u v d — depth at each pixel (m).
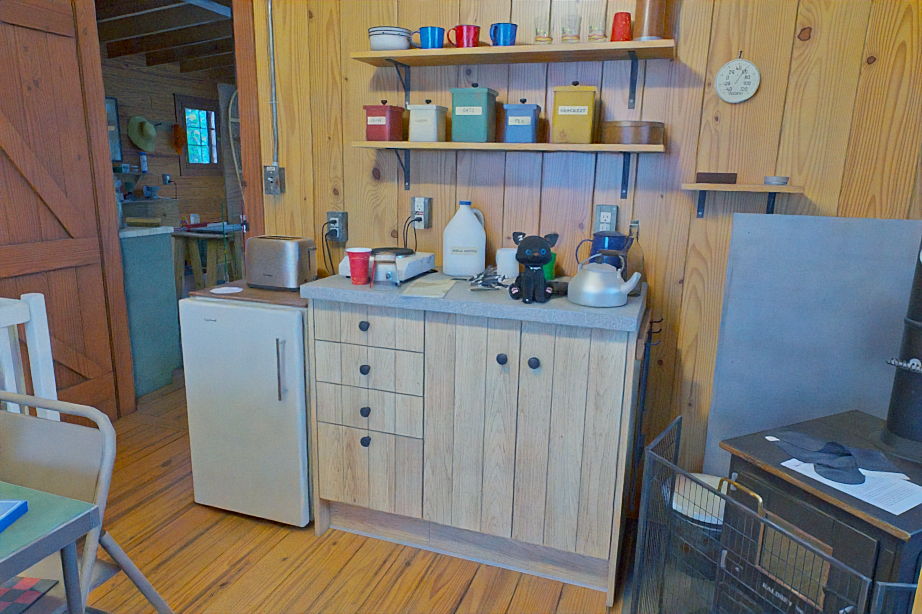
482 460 1.897
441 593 1.898
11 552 0.911
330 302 1.956
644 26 1.846
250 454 2.161
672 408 2.199
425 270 2.150
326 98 2.384
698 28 1.931
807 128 1.892
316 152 2.445
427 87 2.247
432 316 1.851
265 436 2.123
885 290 1.882
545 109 2.137
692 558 1.972
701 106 1.973
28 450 1.286
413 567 2.016
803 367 1.999
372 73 2.303
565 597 1.895
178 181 7.030
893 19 1.772
